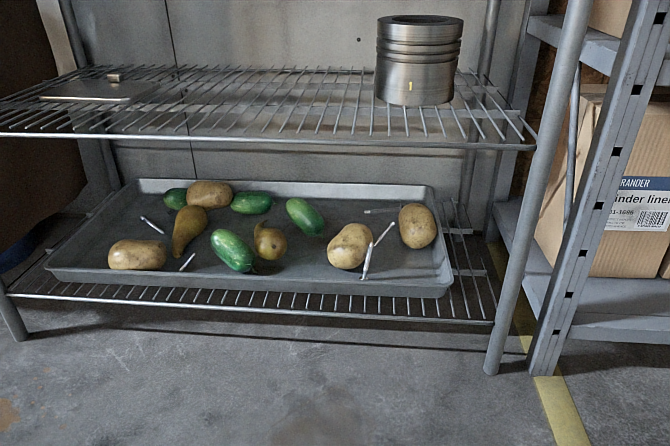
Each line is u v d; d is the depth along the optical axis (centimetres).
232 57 98.1
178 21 95.3
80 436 67.1
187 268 83.2
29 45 87.7
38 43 90.1
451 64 67.1
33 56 88.7
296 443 66.1
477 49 92.6
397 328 86.4
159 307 92.0
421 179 108.8
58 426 68.6
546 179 57.7
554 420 68.6
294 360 79.7
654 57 49.2
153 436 67.1
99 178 117.1
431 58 64.9
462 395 73.2
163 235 93.1
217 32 95.7
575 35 48.7
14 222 84.0
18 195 84.4
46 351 81.8
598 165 56.1
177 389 74.5
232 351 81.6
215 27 95.2
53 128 93.7
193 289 96.9
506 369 77.6
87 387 74.9
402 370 77.6
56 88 76.4
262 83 83.6
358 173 109.5
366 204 103.9
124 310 91.2
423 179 108.8
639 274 79.4
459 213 108.0
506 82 95.4
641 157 68.4
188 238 87.7
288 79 99.4
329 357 80.3
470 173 102.4
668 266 78.4
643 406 70.8
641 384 74.4
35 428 68.2
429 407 71.2
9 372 77.6
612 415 69.5
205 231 94.3
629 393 72.9
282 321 88.3
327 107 69.8
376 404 71.8
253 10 92.8
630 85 50.9
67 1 91.7
